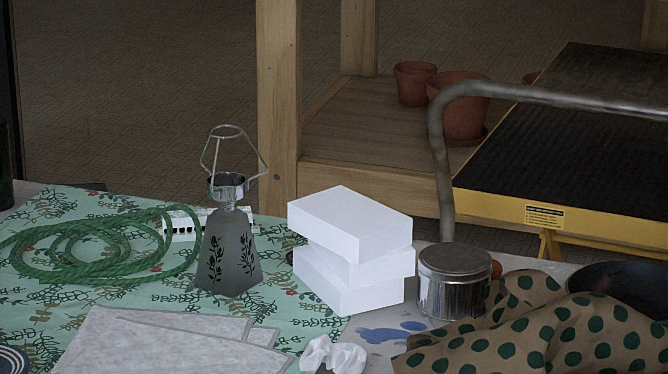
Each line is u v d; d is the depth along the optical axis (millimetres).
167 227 1640
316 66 4452
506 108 3434
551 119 2305
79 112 4084
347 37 3606
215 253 1543
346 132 3288
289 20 3015
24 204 1760
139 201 1768
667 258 2483
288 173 3157
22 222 1714
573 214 2007
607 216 1988
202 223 1665
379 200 3111
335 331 1483
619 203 2018
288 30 3025
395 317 1514
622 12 4982
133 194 3580
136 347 1434
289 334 1478
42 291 1558
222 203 1532
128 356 1418
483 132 3275
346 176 3114
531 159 2157
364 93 3519
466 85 1789
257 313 1517
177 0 5071
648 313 1518
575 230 2015
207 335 1457
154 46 4614
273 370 1406
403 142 3237
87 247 1655
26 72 4383
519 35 4744
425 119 3365
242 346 1437
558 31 4785
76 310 1521
